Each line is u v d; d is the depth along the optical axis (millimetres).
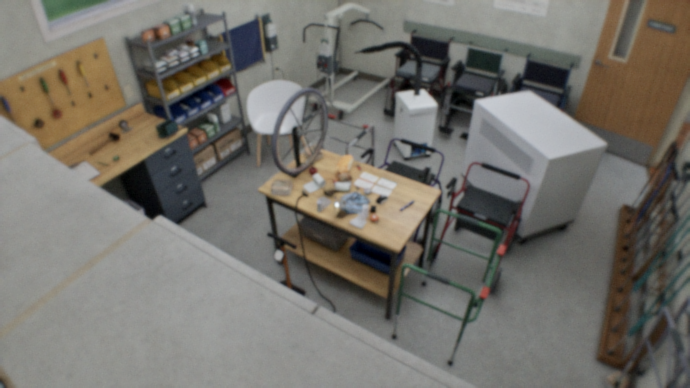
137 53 3401
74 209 680
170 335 488
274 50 4755
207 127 4028
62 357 460
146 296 534
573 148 2926
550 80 4353
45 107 2869
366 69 6037
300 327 495
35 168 786
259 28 4407
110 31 3116
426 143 4358
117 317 508
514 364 2613
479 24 4746
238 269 573
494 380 2537
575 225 3603
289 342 479
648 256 2642
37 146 895
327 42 4642
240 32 4194
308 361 460
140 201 3697
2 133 916
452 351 2718
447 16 4911
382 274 2948
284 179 2851
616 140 4363
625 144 4314
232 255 3468
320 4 5325
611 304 2875
